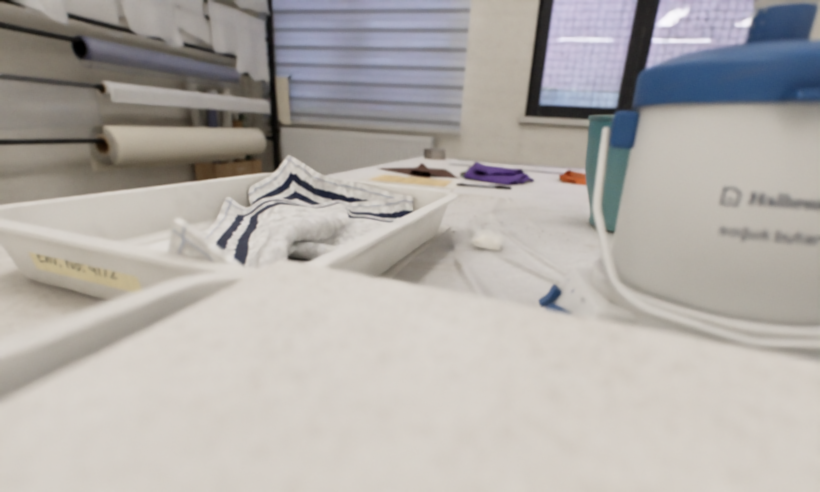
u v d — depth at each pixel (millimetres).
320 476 94
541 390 125
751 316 209
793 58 176
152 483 90
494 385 127
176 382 122
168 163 2720
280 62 3609
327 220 404
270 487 90
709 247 211
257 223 506
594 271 278
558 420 114
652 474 98
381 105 3558
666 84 216
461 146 3353
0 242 318
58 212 372
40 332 136
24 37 2091
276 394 119
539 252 510
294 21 3560
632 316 237
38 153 2219
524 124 3180
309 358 136
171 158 2537
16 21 2051
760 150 191
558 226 662
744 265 205
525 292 381
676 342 152
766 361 143
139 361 131
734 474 99
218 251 242
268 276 194
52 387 117
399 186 584
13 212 342
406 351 142
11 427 103
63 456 95
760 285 204
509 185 1135
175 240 249
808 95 167
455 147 3368
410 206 566
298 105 3593
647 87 230
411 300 176
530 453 103
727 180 201
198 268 235
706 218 209
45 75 2201
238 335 147
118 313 153
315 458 98
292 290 181
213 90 3189
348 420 111
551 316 167
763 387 130
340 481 93
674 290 226
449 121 3323
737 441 109
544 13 3031
